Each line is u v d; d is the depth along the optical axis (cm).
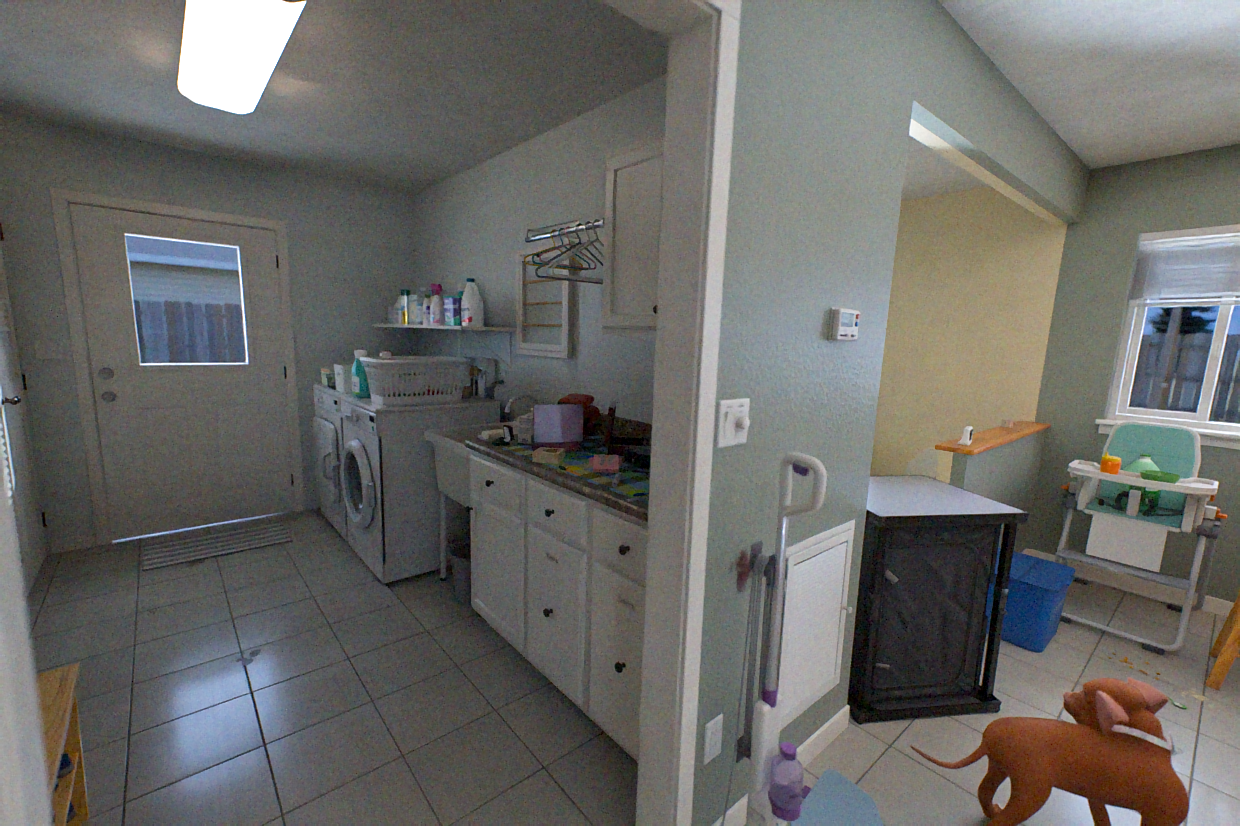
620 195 193.8
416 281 434.3
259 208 362.3
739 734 150.0
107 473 332.5
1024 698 217.2
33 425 310.0
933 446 392.9
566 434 215.2
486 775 170.2
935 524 189.8
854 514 179.5
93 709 196.1
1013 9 169.9
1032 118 239.3
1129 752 140.4
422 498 295.8
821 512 164.1
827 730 185.5
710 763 142.3
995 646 205.3
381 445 277.6
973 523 192.5
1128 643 261.3
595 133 250.4
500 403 342.0
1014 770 143.5
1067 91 223.0
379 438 276.4
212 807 157.9
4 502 59.4
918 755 185.0
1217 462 290.6
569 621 184.3
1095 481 293.8
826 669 179.0
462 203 360.6
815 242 140.9
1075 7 168.8
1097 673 236.3
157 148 327.0
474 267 354.7
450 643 239.8
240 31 182.6
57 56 224.2
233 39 188.0
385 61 213.2
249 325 367.0
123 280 324.8
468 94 239.3
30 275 301.6
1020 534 338.9
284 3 165.6
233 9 170.2
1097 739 143.3
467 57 207.3
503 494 214.4
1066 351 332.7
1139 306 308.7
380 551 286.7
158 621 252.4
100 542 333.7
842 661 189.1
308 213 380.6
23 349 303.6
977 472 262.7
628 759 178.1
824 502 164.5
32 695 63.6
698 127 110.8
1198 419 299.8
